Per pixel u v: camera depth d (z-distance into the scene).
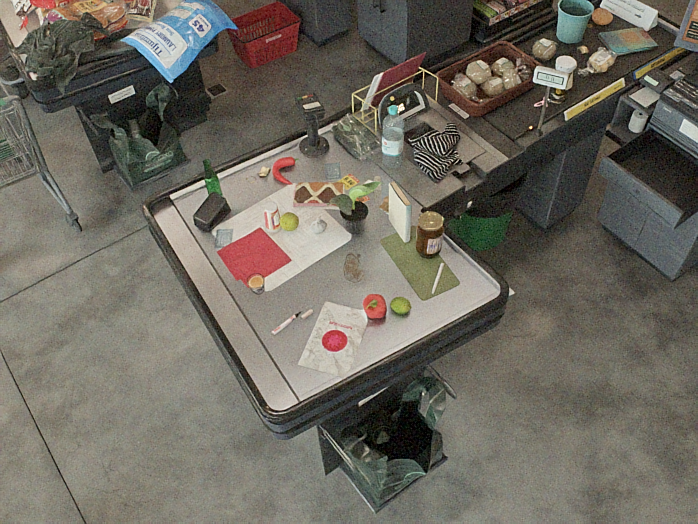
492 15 4.563
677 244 3.241
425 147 2.819
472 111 2.952
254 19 4.669
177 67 3.301
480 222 3.441
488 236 3.539
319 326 2.376
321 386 2.241
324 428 2.330
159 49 3.265
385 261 2.540
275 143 2.886
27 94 4.502
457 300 2.428
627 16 3.387
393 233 2.619
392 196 2.522
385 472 2.412
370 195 2.739
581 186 3.575
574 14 3.298
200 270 2.554
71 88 3.285
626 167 3.009
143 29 3.310
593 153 3.405
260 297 2.458
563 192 3.484
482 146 2.876
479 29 4.627
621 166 3.013
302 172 2.825
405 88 2.935
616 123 3.183
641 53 3.232
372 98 2.949
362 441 2.328
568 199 3.579
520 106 3.021
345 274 2.509
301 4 4.596
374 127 2.963
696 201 2.880
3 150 3.215
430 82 3.136
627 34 3.303
